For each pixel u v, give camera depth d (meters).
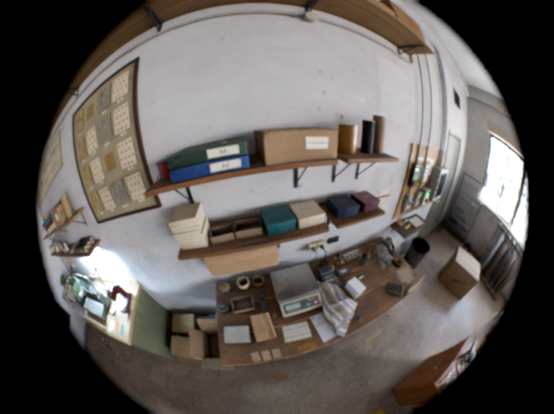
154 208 0.683
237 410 0.420
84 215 0.470
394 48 0.481
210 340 1.120
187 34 0.289
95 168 0.410
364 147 0.709
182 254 0.642
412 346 0.786
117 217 0.607
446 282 1.255
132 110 0.399
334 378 0.788
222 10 0.246
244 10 0.281
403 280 0.941
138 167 0.556
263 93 0.591
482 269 0.853
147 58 0.276
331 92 0.652
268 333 0.743
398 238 1.704
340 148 0.694
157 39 0.224
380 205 1.204
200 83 0.482
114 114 0.345
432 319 0.952
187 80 0.451
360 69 0.590
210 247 0.692
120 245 0.716
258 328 0.771
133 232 0.717
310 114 0.697
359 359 0.924
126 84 0.294
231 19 0.307
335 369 0.887
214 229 0.766
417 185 1.242
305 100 0.652
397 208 1.297
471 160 1.356
